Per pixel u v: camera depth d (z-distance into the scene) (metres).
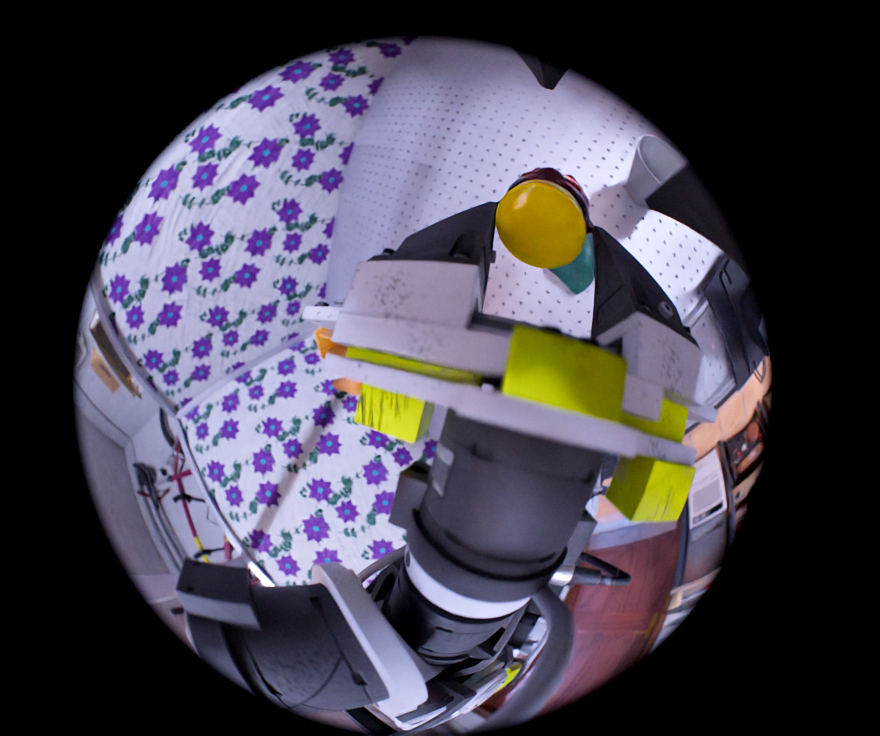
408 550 0.062
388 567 0.091
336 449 0.606
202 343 0.393
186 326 0.313
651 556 0.551
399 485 0.069
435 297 0.057
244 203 0.244
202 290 0.305
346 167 0.356
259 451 0.502
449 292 0.056
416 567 0.053
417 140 0.241
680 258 0.105
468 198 0.287
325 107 0.141
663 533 0.591
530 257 0.077
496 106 0.121
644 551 0.654
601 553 1.059
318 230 0.481
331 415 0.659
